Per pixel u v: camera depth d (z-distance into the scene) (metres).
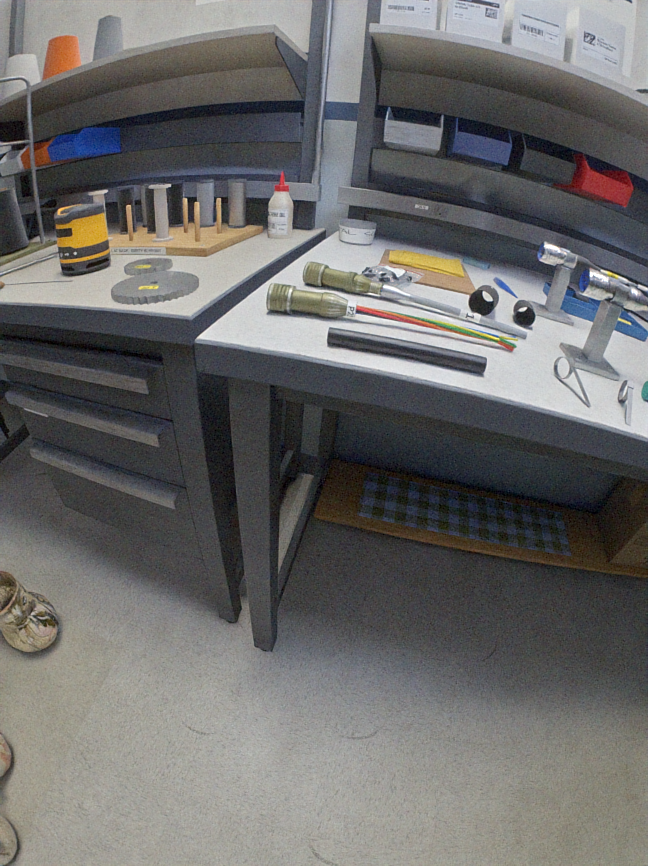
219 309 0.458
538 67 0.394
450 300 0.507
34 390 0.607
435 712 0.801
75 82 0.593
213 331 0.365
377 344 0.338
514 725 0.746
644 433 0.282
